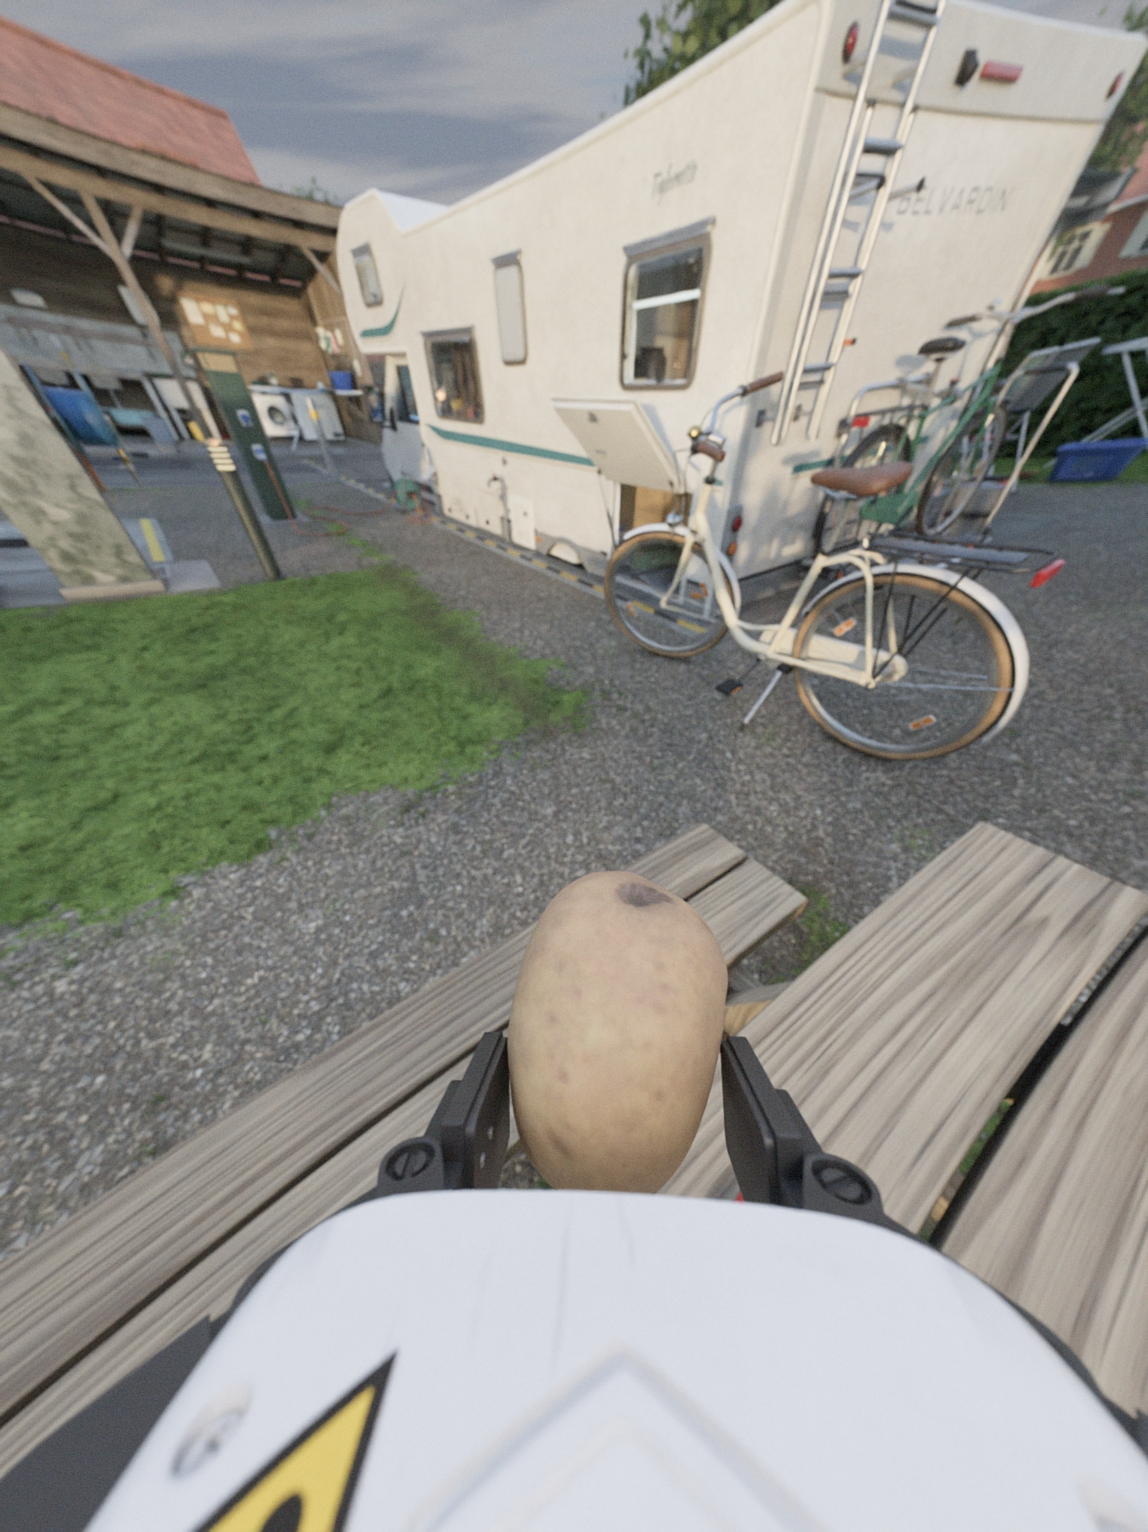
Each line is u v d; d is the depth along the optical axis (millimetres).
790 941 1315
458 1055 686
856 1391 56
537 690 2433
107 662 2694
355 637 2981
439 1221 73
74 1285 555
